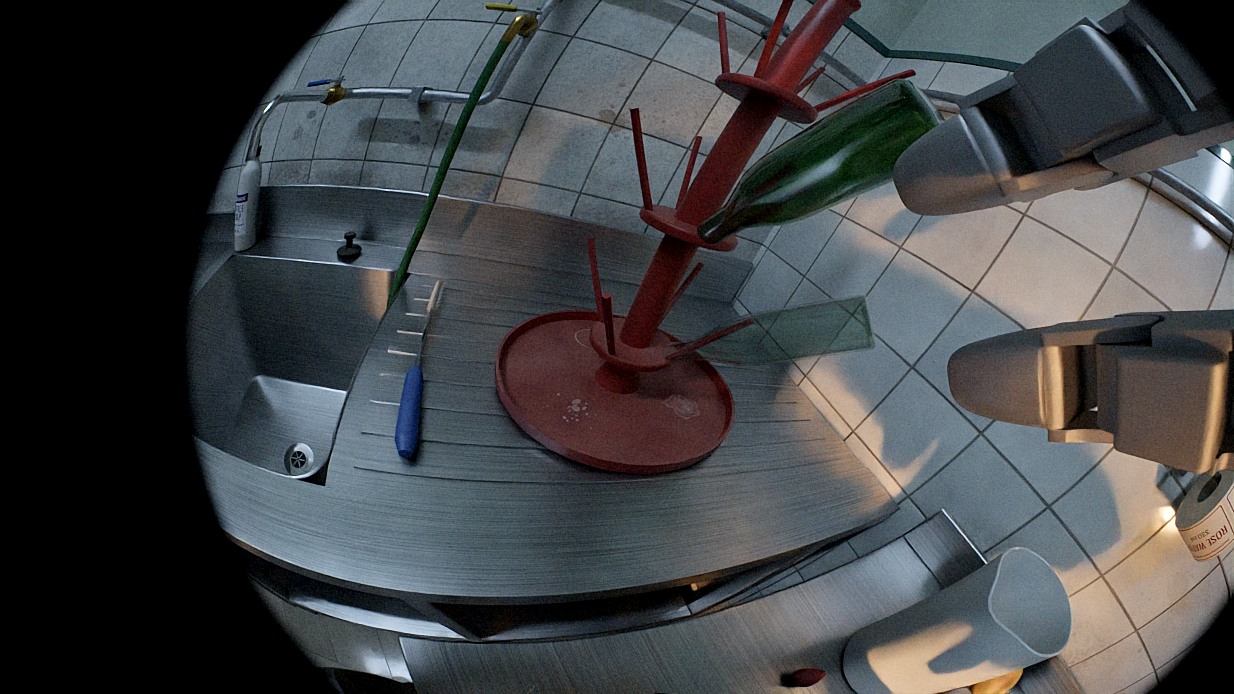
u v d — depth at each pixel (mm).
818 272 690
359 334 419
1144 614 126
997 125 54
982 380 74
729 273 829
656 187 640
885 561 401
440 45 247
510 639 479
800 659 241
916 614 229
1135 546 197
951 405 460
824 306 669
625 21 374
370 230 394
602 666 176
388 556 144
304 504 111
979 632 149
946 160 64
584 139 516
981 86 408
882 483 524
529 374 392
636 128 265
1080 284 326
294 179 212
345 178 306
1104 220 290
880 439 542
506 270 568
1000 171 55
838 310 642
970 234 456
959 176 63
